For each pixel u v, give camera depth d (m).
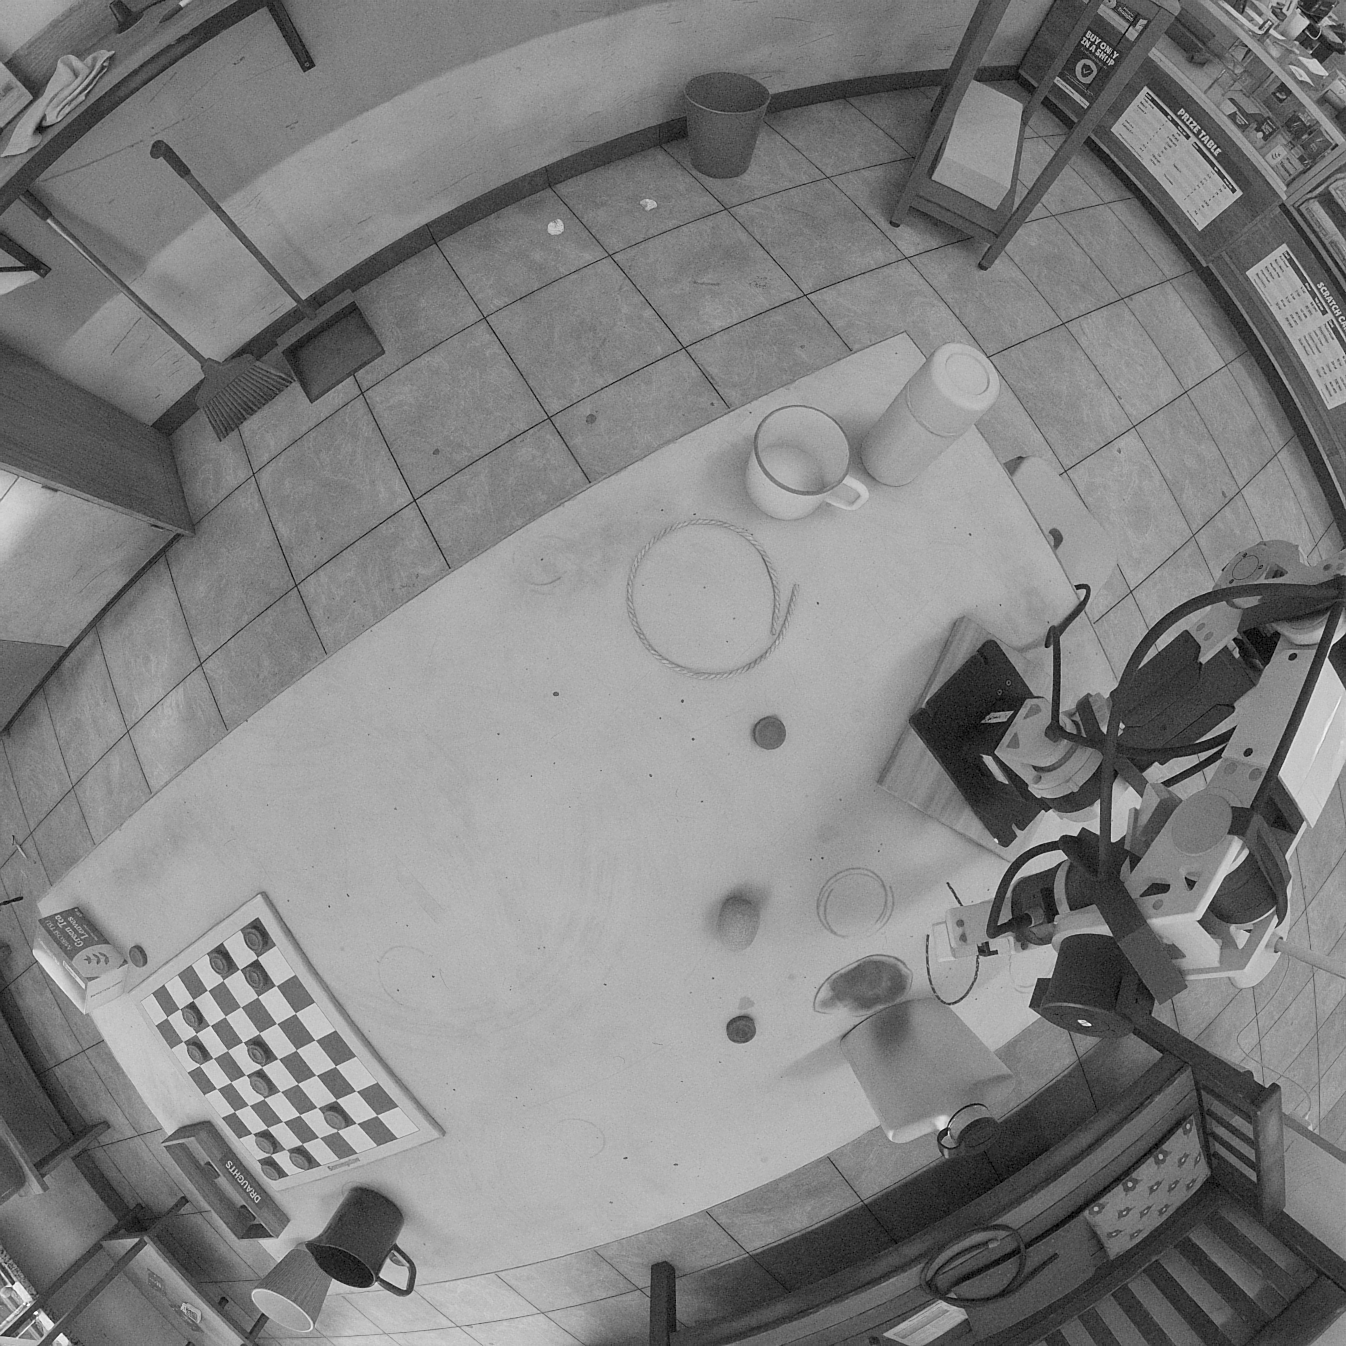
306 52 0.609
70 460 0.852
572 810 0.526
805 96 1.313
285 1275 0.421
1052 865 0.521
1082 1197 0.840
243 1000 0.505
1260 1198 0.606
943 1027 0.452
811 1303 0.870
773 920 0.520
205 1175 0.488
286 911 0.521
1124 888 0.224
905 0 0.958
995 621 0.533
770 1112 0.510
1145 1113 0.850
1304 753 0.180
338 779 0.527
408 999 0.516
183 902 0.520
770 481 0.464
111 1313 0.797
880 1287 0.835
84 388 0.950
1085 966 0.234
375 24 0.631
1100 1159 0.846
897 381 0.544
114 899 0.520
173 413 1.251
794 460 0.537
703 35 0.982
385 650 0.533
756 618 0.533
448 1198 0.503
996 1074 0.364
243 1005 0.505
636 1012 0.516
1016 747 0.437
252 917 0.510
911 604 0.533
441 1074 0.512
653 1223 0.502
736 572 0.535
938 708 0.504
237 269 1.011
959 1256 0.826
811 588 0.534
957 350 0.368
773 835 0.524
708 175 1.333
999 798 0.500
